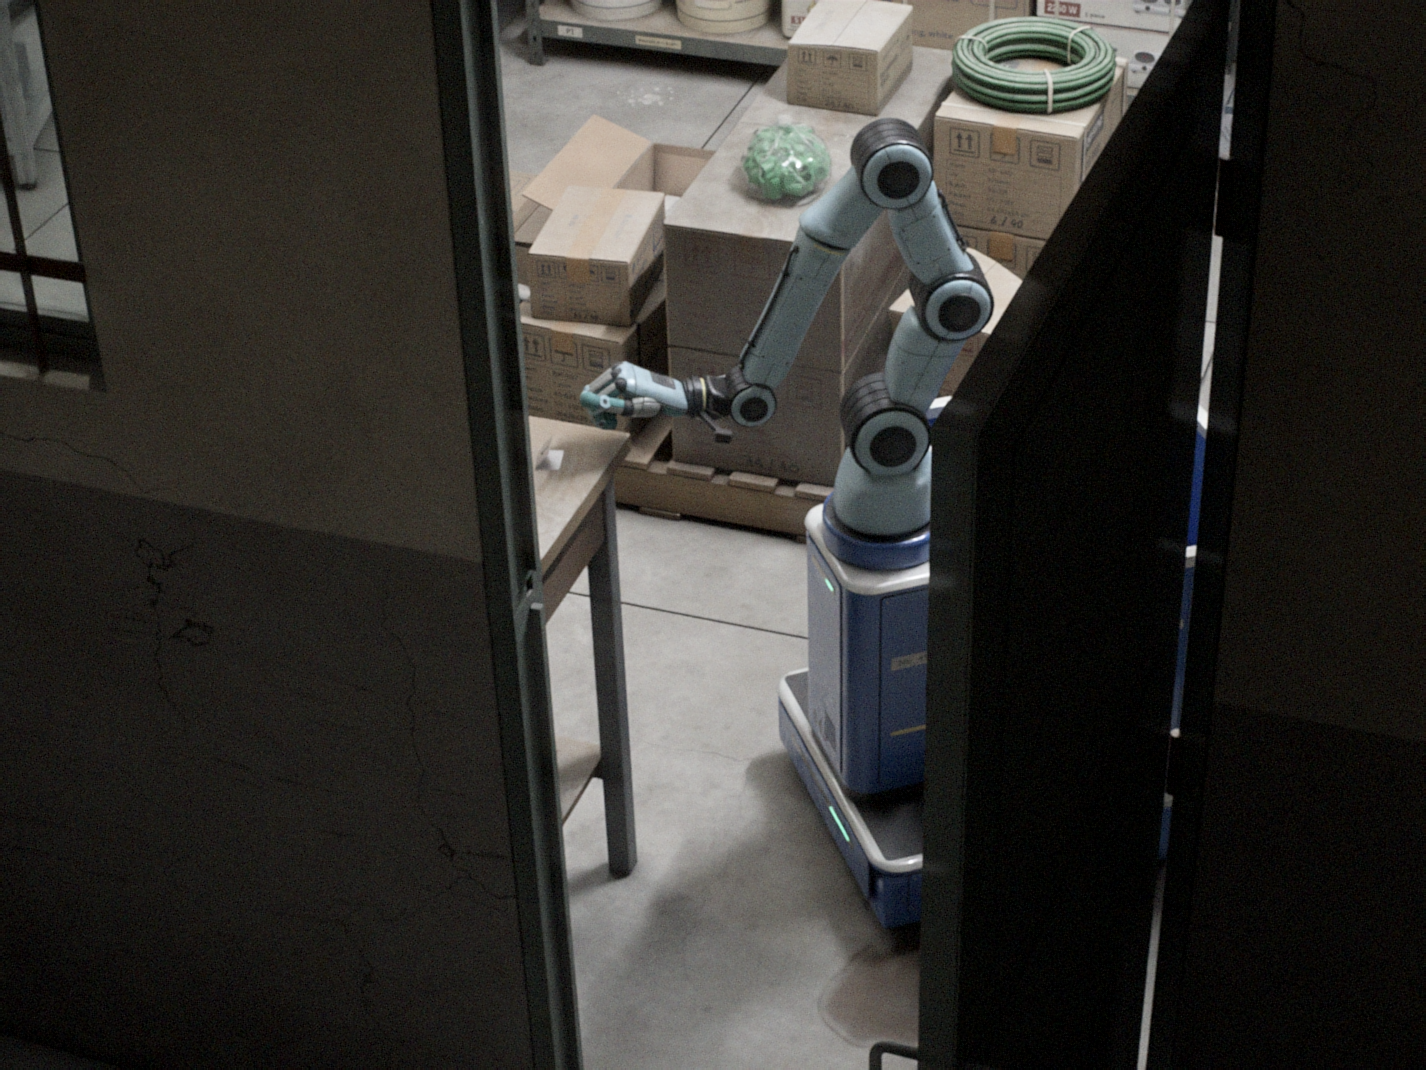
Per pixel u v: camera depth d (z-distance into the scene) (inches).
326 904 149.04
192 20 118.32
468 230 119.71
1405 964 124.83
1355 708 117.63
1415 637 114.45
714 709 193.04
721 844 180.90
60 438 135.80
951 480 77.16
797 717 180.79
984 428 76.55
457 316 122.62
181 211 124.70
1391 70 100.46
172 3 118.17
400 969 149.99
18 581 142.96
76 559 140.40
